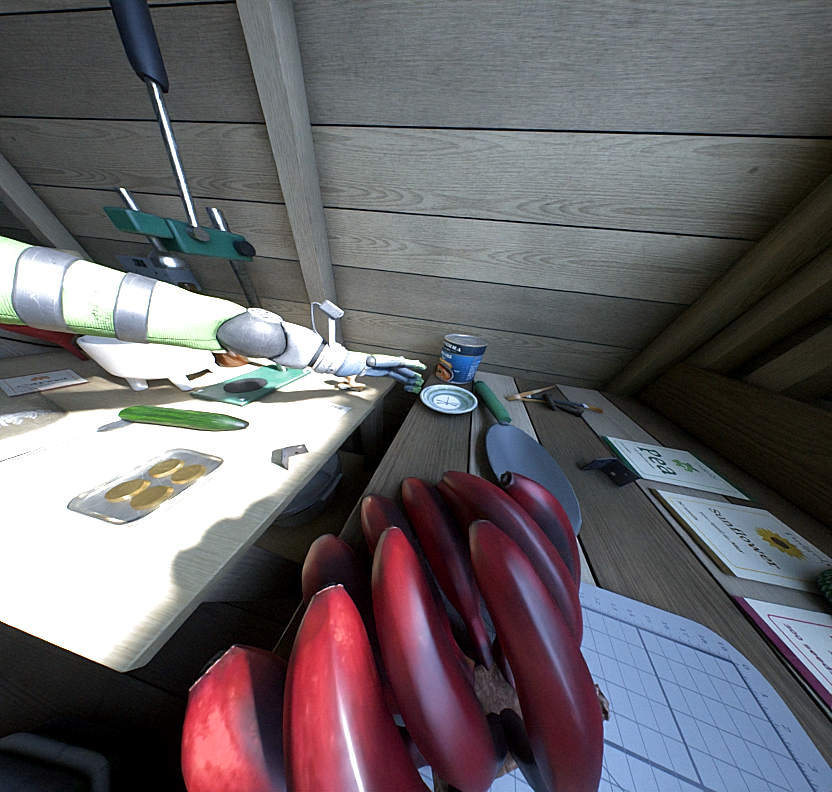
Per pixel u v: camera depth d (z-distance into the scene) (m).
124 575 0.176
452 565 0.114
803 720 0.102
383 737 0.060
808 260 0.282
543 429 0.303
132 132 0.376
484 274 0.410
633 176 0.292
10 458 0.254
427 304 0.474
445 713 0.062
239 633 0.513
